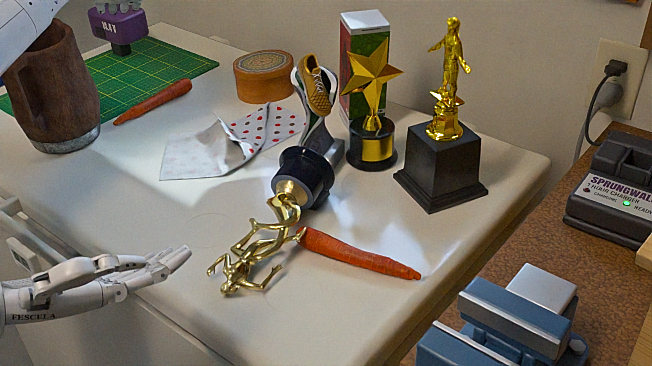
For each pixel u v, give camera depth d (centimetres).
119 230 87.7
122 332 96.0
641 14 88.6
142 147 104.3
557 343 51.3
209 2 147.4
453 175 87.4
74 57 98.0
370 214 88.5
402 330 74.0
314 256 82.1
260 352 70.3
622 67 91.9
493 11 102.7
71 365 127.4
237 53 131.6
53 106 97.7
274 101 114.7
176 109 113.9
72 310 56.1
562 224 77.8
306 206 87.6
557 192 82.8
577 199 74.5
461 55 78.9
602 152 78.8
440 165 85.4
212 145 102.5
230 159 99.7
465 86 113.0
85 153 103.5
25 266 108.2
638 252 49.7
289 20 133.4
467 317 57.4
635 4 88.5
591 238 75.6
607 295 68.3
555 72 100.9
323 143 95.0
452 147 84.7
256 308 75.3
